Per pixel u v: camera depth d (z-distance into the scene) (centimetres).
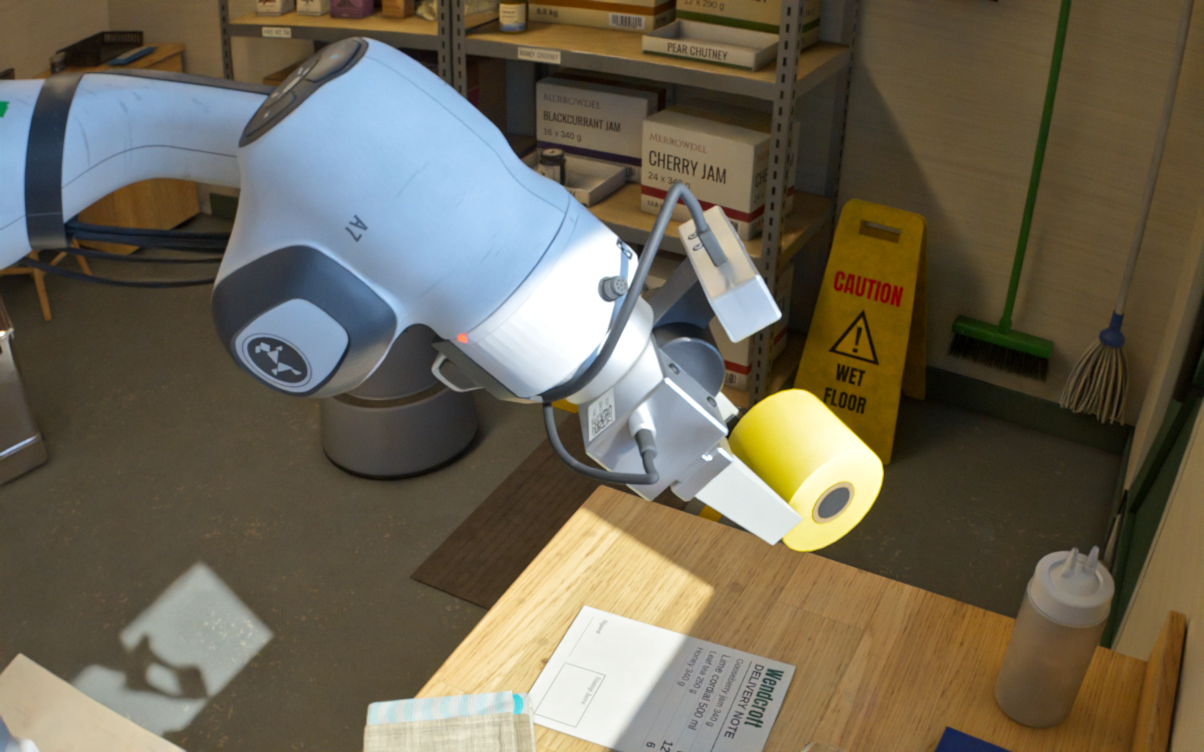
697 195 255.3
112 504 243.1
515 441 274.9
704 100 265.5
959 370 296.4
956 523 260.9
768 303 47.5
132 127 48.9
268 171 40.0
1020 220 264.8
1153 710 86.9
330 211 41.0
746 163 244.0
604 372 49.3
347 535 241.8
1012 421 297.1
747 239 255.4
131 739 97.8
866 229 264.6
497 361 47.1
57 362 293.9
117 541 232.7
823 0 251.7
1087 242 260.6
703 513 257.1
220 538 237.1
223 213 376.9
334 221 41.4
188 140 51.0
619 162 279.3
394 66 40.5
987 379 294.4
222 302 45.5
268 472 257.9
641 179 279.9
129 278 338.7
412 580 232.0
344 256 43.2
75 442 262.0
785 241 257.2
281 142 39.0
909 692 96.4
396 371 248.2
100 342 303.9
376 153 39.9
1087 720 94.7
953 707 95.3
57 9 316.9
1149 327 266.1
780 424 57.6
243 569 229.7
